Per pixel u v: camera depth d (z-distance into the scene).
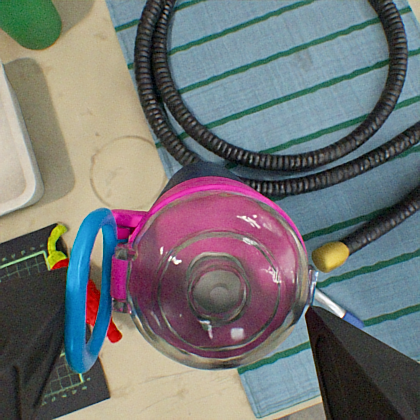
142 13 0.351
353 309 0.333
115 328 0.316
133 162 0.363
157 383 0.333
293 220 0.347
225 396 0.330
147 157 0.363
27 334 0.067
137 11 0.385
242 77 0.368
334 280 0.338
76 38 0.384
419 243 0.340
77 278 0.077
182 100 0.368
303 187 0.334
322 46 0.370
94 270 0.350
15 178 0.363
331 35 0.371
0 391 0.056
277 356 0.331
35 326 0.070
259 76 0.368
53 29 0.369
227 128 0.362
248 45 0.373
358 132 0.339
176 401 0.331
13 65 0.383
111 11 0.386
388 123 0.357
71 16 0.388
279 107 0.363
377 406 0.076
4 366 0.058
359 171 0.337
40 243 0.352
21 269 0.349
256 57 0.371
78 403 0.330
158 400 0.331
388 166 0.351
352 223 0.345
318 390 0.325
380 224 0.326
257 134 0.360
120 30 0.382
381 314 0.332
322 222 0.346
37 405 0.078
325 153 0.337
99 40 0.383
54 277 0.094
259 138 0.359
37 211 0.360
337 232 0.344
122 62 0.379
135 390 0.333
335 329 0.102
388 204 0.346
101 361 0.338
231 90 0.367
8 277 0.348
